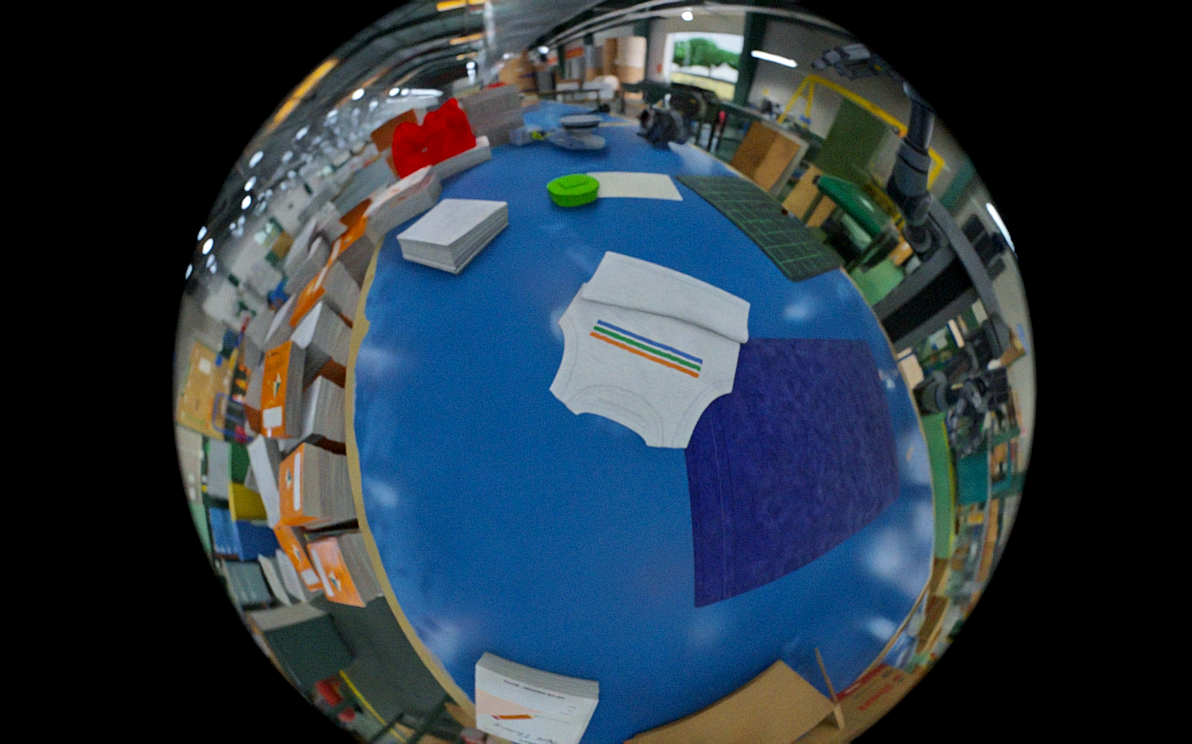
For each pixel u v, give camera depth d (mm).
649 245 406
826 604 185
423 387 315
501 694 128
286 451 260
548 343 336
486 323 349
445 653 169
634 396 309
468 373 322
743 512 258
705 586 226
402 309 368
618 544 252
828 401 305
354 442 281
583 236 414
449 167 571
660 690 161
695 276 382
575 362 324
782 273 400
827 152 995
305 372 354
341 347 454
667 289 367
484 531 253
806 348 337
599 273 377
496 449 288
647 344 333
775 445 285
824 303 380
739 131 3598
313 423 302
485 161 625
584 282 373
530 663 182
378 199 409
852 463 268
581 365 323
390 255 440
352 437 284
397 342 343
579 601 225
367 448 279
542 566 241
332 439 357
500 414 303
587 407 305
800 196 1627
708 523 256
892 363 338
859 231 2062
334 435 368
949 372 202
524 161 586
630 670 181
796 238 455
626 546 251
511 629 204
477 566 235
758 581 222
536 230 425
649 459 286
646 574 238
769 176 1810
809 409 301
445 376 321
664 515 263
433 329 349
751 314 358
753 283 383
